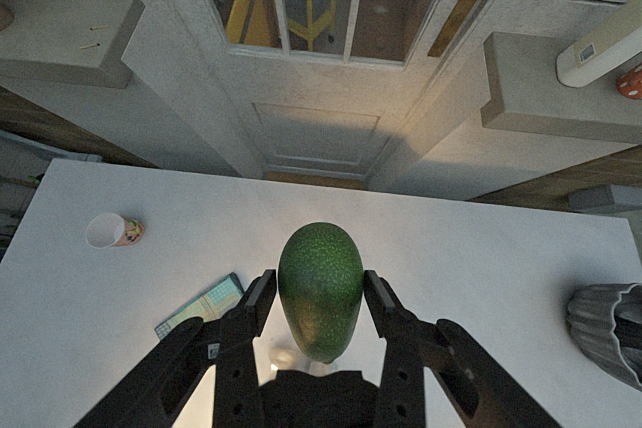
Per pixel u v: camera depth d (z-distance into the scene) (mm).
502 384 52
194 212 490
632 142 407
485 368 57
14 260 450
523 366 426
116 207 488
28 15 384
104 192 497
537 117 368
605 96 375
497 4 371
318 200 508
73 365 403
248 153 1088
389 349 58
